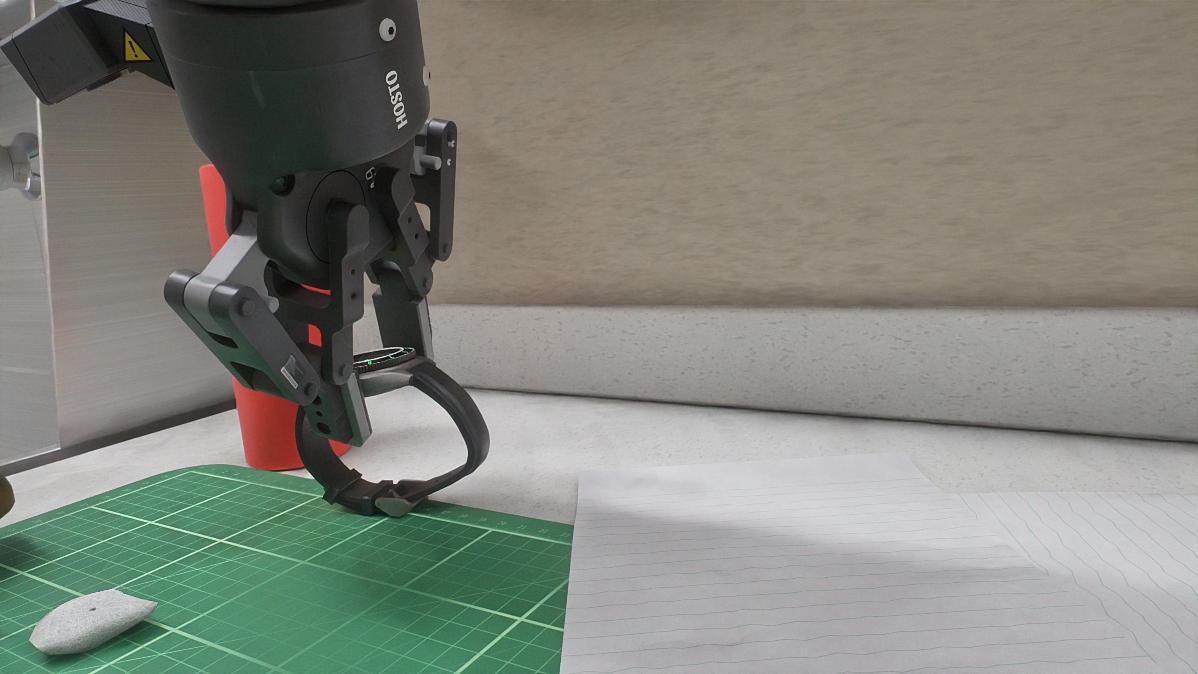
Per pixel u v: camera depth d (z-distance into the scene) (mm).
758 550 269
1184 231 345
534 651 220
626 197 483
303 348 283
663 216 472
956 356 388
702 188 456
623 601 242
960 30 374
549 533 298
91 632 235
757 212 442
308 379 266
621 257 493
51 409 758
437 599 254
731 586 245
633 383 487
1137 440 356
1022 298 382
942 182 391
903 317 397
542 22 490
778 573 251
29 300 770
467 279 560
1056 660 195
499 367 540
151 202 532
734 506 312
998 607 221
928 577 241
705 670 203
